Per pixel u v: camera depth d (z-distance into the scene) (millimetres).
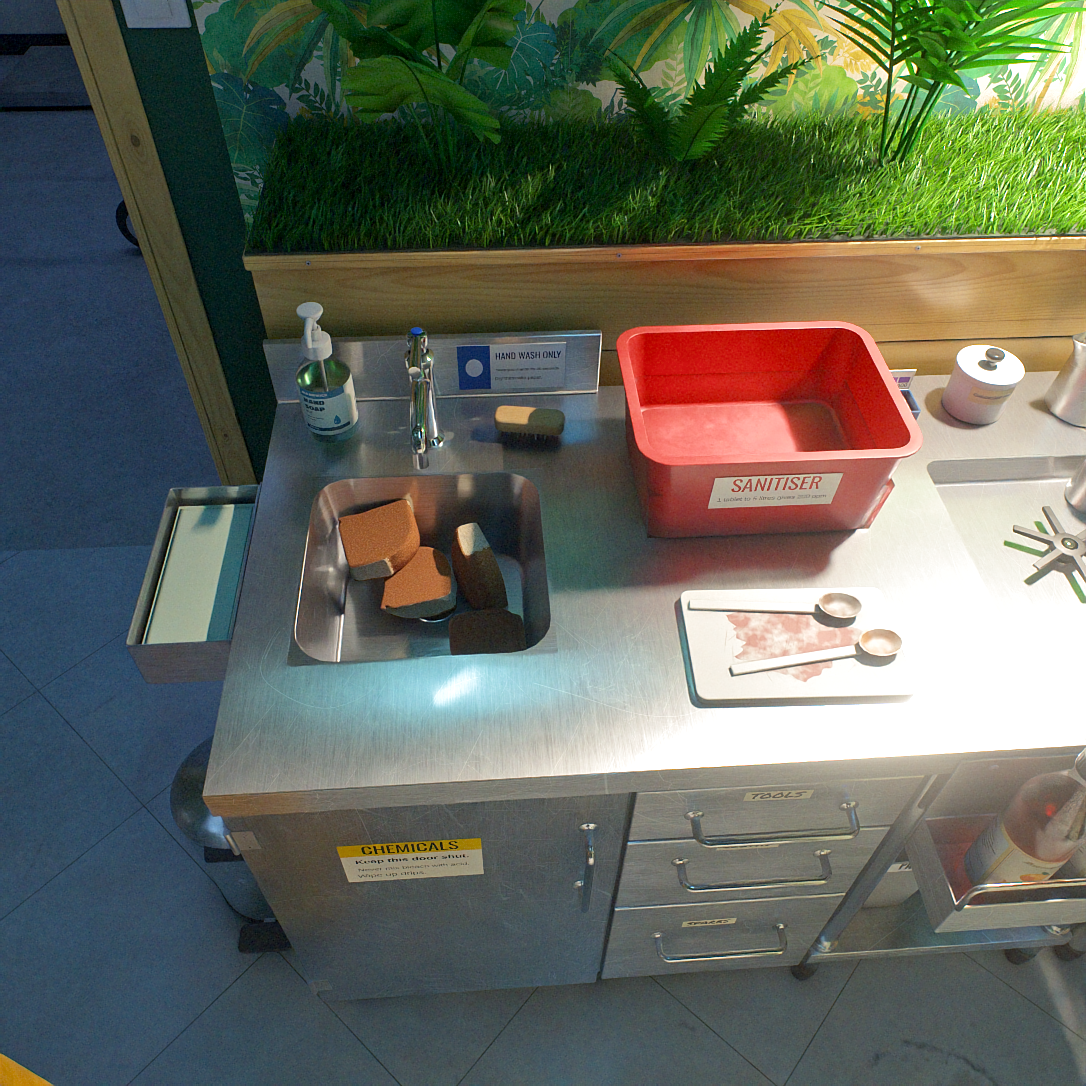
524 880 1129
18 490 2377
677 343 1198
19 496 2363
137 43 1289
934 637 1051
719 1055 1524
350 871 1071
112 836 1761
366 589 1265
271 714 971
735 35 1337
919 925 1513
